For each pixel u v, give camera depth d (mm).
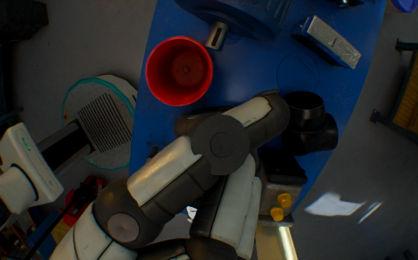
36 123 1367
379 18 251
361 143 1143
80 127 1006
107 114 960
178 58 339
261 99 79
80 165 1485
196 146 67
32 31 960
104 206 58
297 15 288
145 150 436
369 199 1358
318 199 1384
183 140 71
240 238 68
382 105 1004
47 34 1026
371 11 250
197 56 335
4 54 1101
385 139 1102
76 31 1017
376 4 240
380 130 1080
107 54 1077
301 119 277
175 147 69
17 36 870
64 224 1132
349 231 1561
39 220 1702
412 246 1840
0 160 425
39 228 1517
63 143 846
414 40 747
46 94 1233
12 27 712
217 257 57
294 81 341
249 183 85
